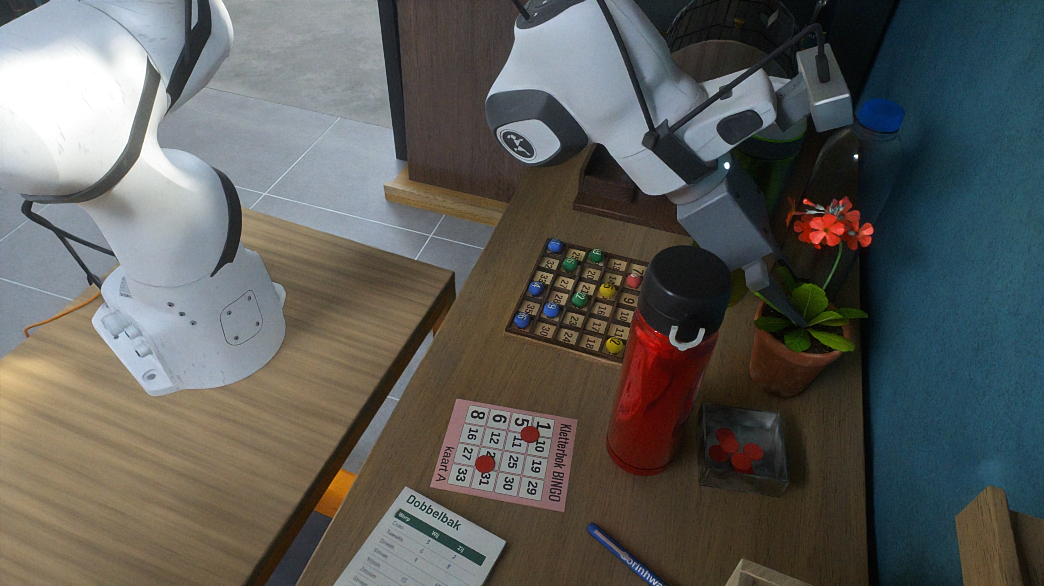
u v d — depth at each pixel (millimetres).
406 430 670
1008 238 522
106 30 504
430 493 624
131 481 659
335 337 792
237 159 2407
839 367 742
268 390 737
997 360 491
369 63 2919
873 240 875
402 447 657
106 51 498
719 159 561
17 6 2449
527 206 922
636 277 793
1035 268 473
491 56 1917
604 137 552
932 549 515
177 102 571
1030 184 511
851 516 621
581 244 871
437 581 562
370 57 2957
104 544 616
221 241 657
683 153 525
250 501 648
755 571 372
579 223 900
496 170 2153
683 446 667
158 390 723
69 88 472
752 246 580
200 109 2626
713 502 627
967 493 485
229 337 715
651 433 588
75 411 712
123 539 619
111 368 752
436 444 660
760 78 532
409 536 588
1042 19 564
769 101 509
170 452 682
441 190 2261
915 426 601
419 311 824
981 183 596
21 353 763
